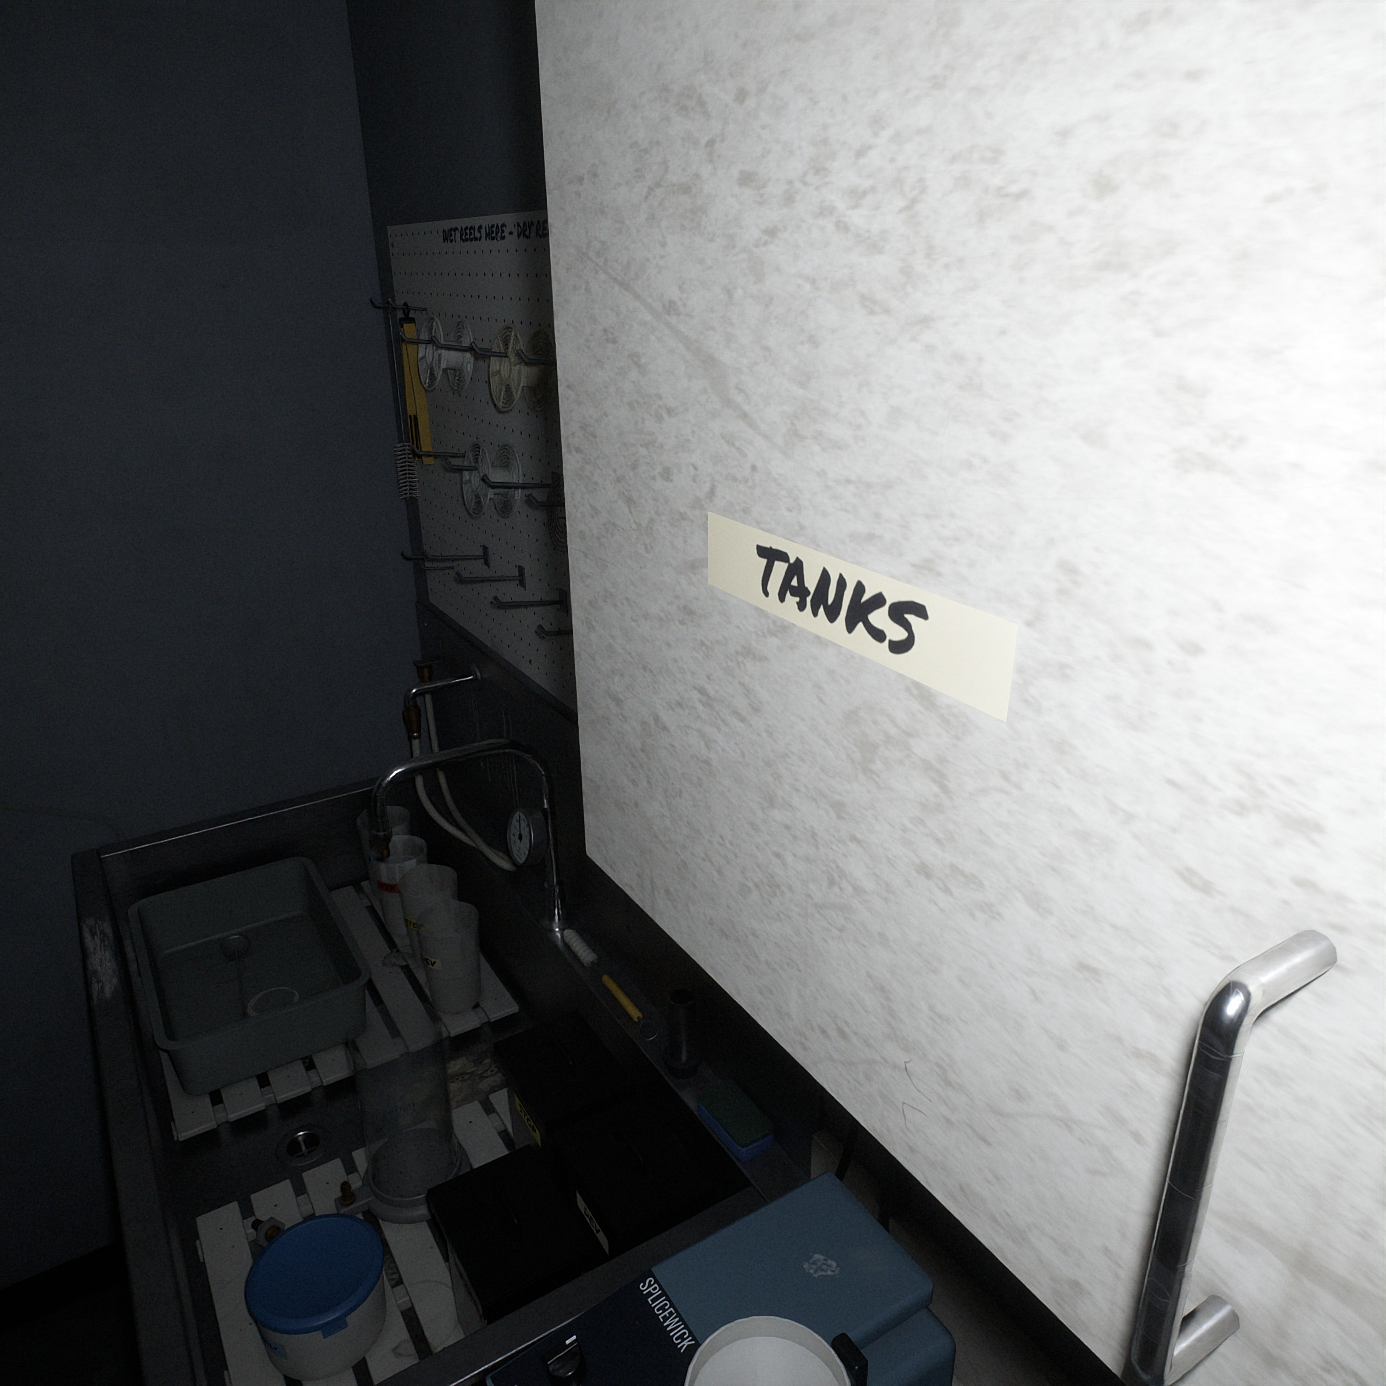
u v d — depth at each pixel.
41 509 1.553
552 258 0.457
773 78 0.311
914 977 0.345
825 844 0.373
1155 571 0.237
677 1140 1.138
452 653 1.759
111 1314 1.961
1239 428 0.213
